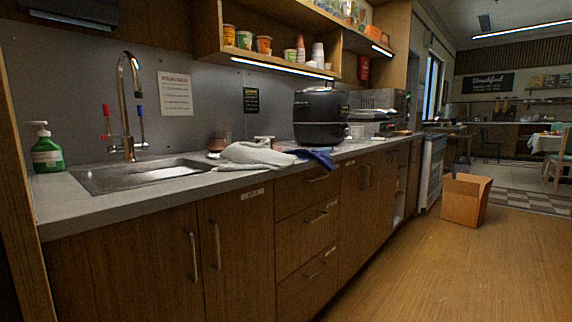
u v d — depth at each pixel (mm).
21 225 308
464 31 5295
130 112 1014
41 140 756
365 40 1976
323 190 1121
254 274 843
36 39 788
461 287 1527
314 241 1115
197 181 646
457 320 1281
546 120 5662
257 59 1185
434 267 1733
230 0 1285
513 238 2120
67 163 883
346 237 1367
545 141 3695
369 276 1647
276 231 904
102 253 498
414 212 2576
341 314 1333
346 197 1307
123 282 534
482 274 1648
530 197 3161
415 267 1737
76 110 884
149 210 519
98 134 942
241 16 1363
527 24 4896
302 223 1025
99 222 454
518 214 2628
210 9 1032
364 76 2512
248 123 1492
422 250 1955
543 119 5693
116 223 510
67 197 525
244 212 775
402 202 2291
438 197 3211
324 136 1315
